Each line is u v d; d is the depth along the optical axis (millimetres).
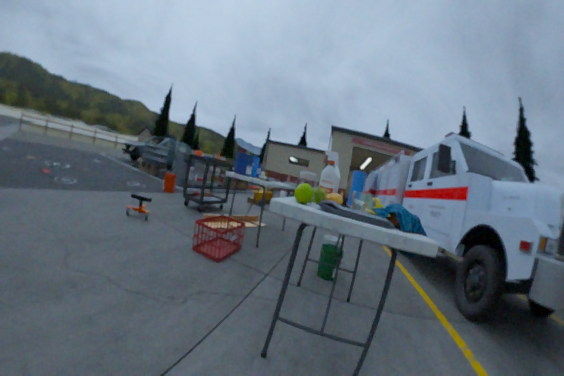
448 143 2279
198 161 5506
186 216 2693
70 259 762
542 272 350
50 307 388
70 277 644
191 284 1215
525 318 709
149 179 4635
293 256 759
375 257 2953
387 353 864
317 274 1927
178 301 993
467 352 690
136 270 1083
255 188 10110
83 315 512
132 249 1304
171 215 2506
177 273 1276
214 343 788
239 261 1827
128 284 913
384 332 1075
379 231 529
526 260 560
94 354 391
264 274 1701
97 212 1592
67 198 1475
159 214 2368
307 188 680
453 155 2078
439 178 2424
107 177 3219
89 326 488
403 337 1004
